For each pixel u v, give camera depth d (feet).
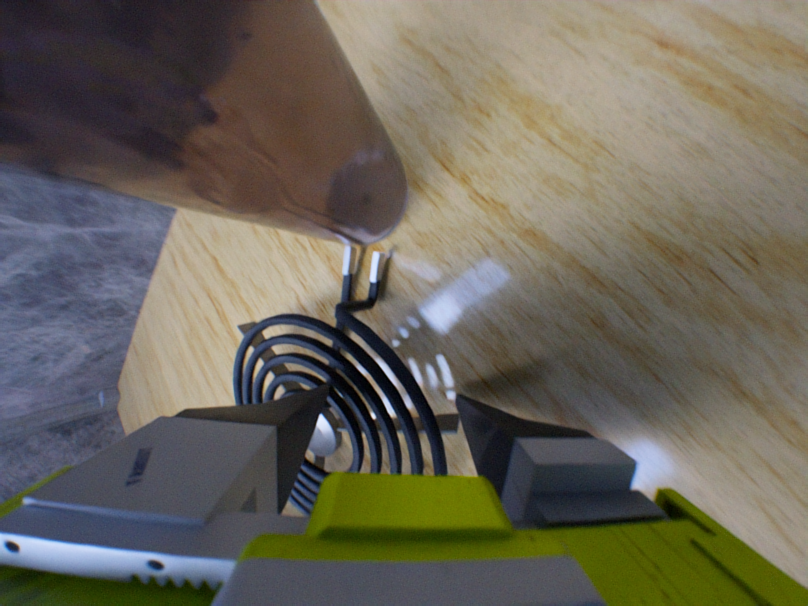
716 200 0.283
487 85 0.400
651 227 0.316
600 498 0.195
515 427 0.263
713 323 0.292
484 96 0.403
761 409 0.273
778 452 0.265
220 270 0.797
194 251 0.875
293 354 0.447
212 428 0.196
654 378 0.323
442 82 0.434
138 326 1.200
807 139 0.240
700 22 0.274
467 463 0.452
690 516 0.179
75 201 0.695
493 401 0.425
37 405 1.144
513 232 0.397
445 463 0.351
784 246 0.257
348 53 0.524
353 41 0.516
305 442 0.300
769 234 0.262
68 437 1.250
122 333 1.190
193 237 0.875
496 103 0.395
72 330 0.994
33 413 1.156
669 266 0.310
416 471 0.365
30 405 1.114
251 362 0.511
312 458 0.643
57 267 0.788
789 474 0.261
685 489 0.310
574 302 0.364
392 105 0.482
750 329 0.275
